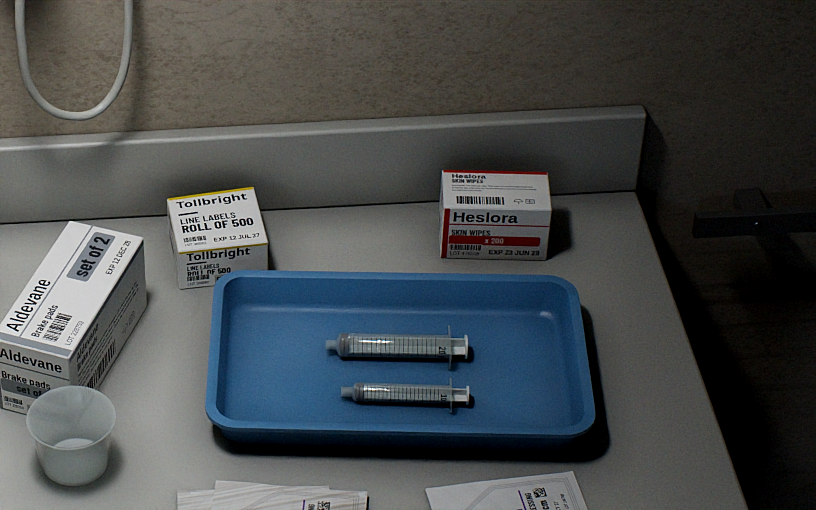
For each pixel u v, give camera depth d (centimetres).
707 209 185.0
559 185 180.6
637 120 176.0
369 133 176.8
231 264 173.2
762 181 183.0
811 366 197.9
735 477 152.4
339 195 181.2
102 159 178.5
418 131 176.7
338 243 178.1
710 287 191.1
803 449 205.4
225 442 159.2
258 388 163.3
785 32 172.6
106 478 156.9
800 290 191.5
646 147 180.4
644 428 157.2
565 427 153.2
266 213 182.1
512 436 153.2
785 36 172.8
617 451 155.4
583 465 154.5
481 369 163.4
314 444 157.4
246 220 174.5
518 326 167.2
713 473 152.8
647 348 164.6
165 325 170.8
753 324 194.2
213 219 174.9
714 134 179.5
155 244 179.6
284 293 170.4
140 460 158.2
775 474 207.7
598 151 178.2
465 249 174.5
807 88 176.3
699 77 175.6
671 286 191.0
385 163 178.9
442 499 152.3
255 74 175.2
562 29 172.3
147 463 157.9
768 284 190.9
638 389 160.8
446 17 171.5
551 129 176.6
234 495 153.6
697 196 184.0
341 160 178.7
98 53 173.8
